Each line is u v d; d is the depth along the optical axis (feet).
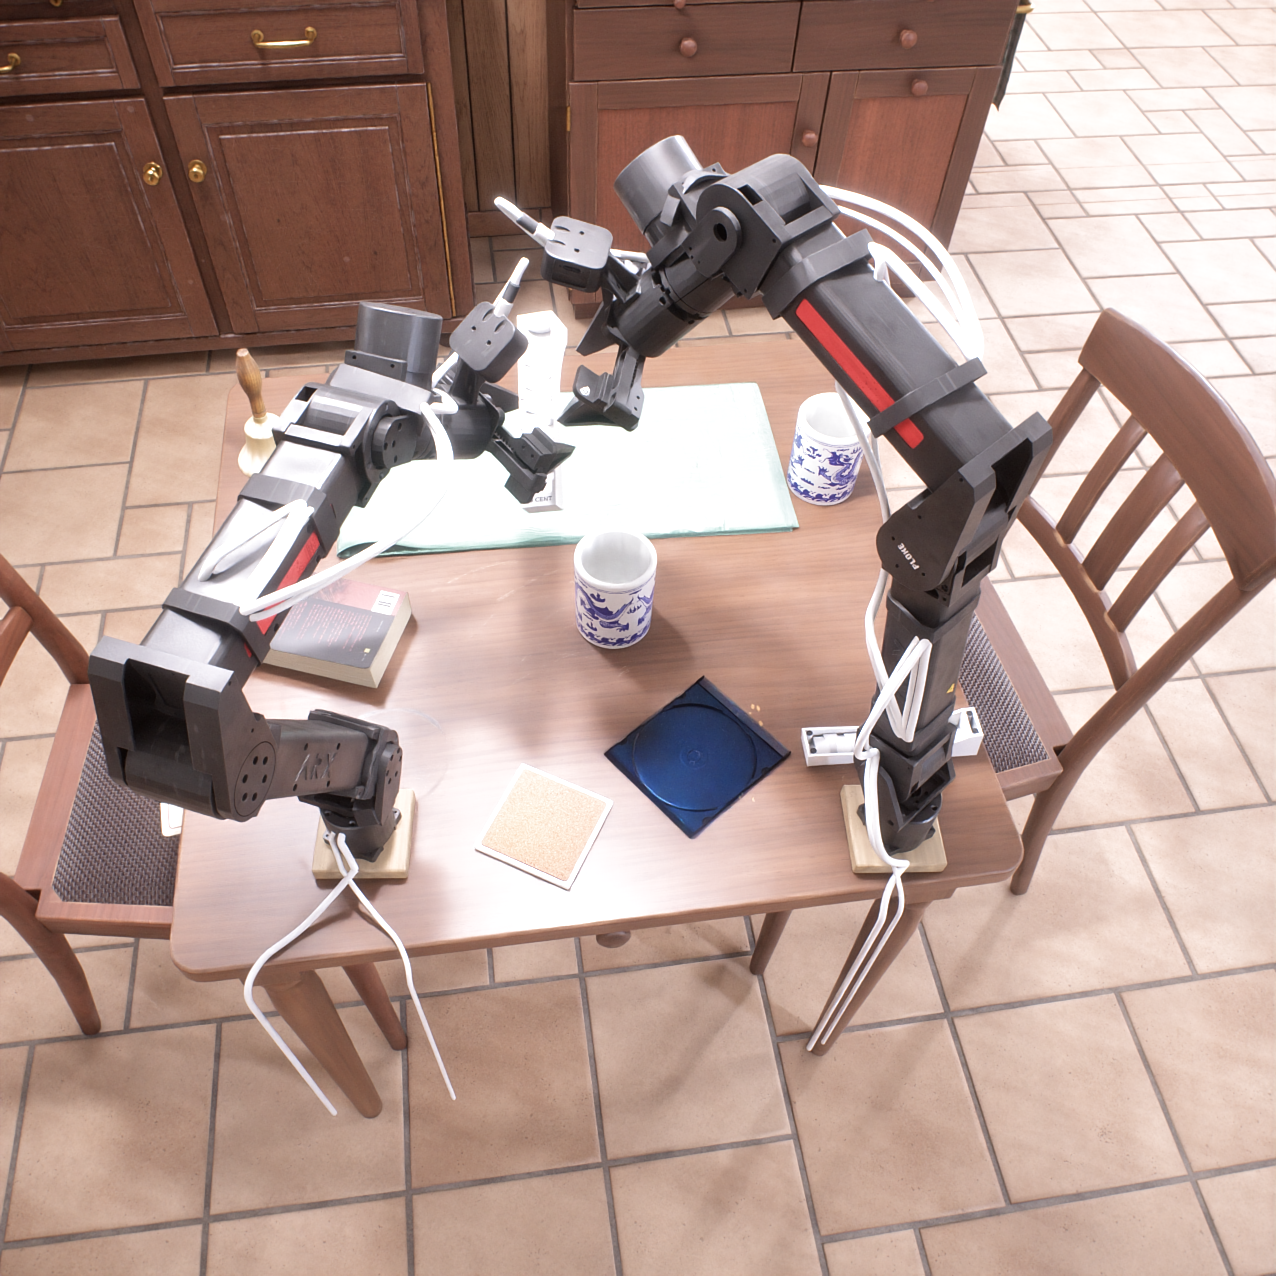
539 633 3.859
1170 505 7.759
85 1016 5.124
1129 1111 5.258
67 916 4.168
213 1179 4.975
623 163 7.630
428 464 4.320
